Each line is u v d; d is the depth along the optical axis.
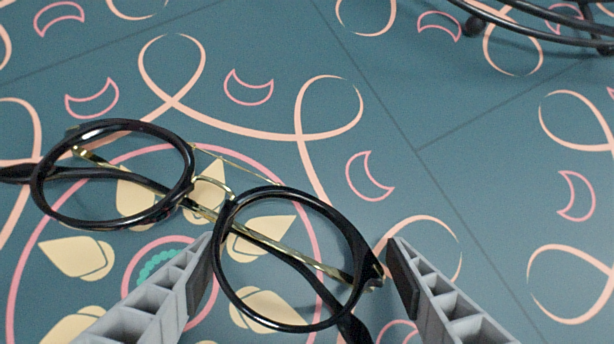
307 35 0.169
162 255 0.133
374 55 0.167
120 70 0.157
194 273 0.100
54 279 0.128
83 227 0.106
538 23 0.179
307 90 0.159
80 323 0.124
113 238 0.134
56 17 0.164
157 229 0.136
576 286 0.138
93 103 0.151
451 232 0.142
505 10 0.180
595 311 0.135
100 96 0.152
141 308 0.090
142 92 0.154
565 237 0.144
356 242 0.123
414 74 0.165
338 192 0.145
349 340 0.118
